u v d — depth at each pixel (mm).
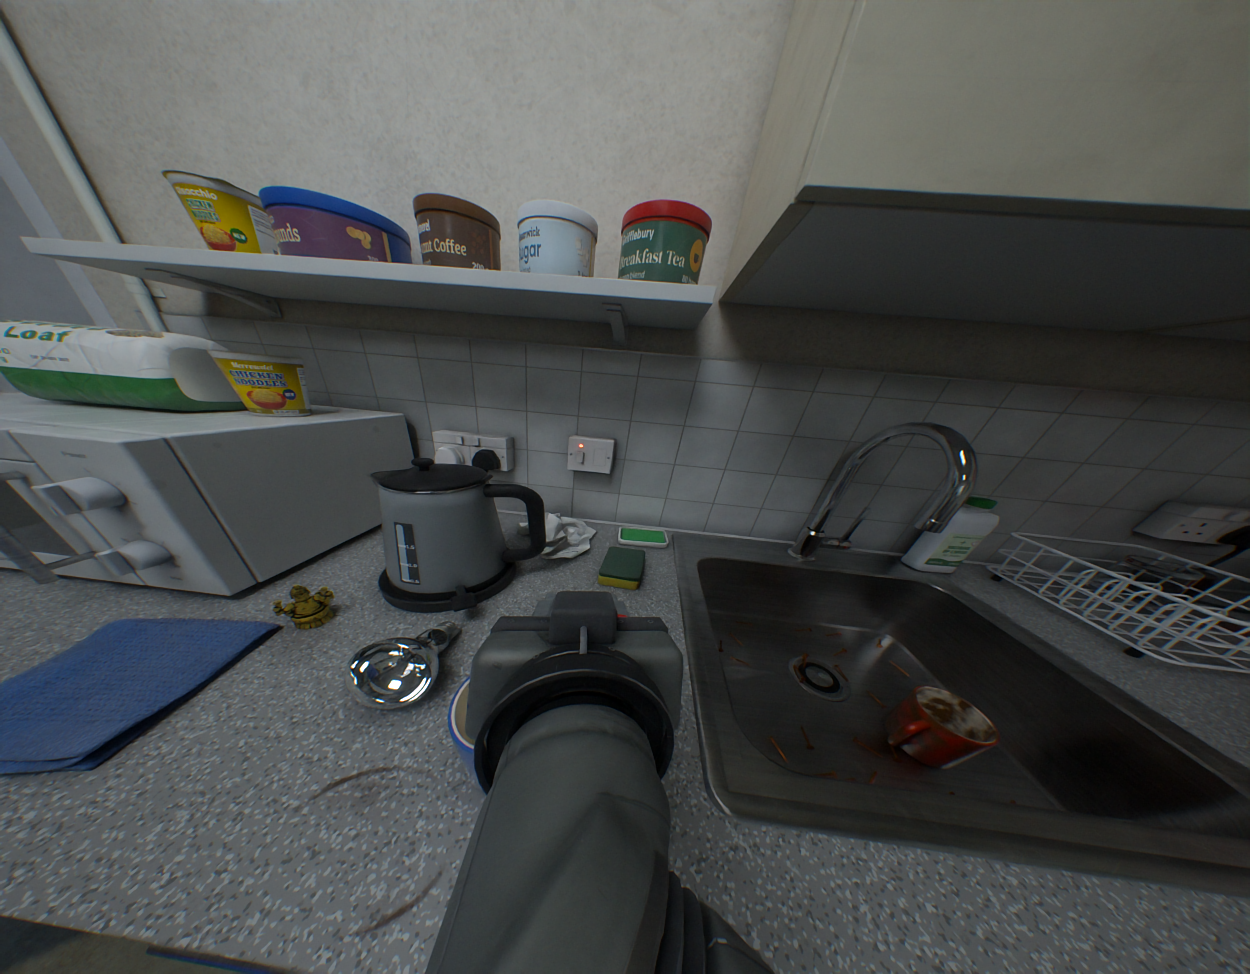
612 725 96
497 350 547
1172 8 167
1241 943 193
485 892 56
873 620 630
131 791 216
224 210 397
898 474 591
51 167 483
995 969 176
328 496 479
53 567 334
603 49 374
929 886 205
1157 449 527
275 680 299
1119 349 472
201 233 408
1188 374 479
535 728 96
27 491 321
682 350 528
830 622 642
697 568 557
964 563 667
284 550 431
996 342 482
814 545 596
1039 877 213
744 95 381
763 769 260
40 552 374
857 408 539
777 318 493
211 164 463
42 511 334
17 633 323
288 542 435
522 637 152
